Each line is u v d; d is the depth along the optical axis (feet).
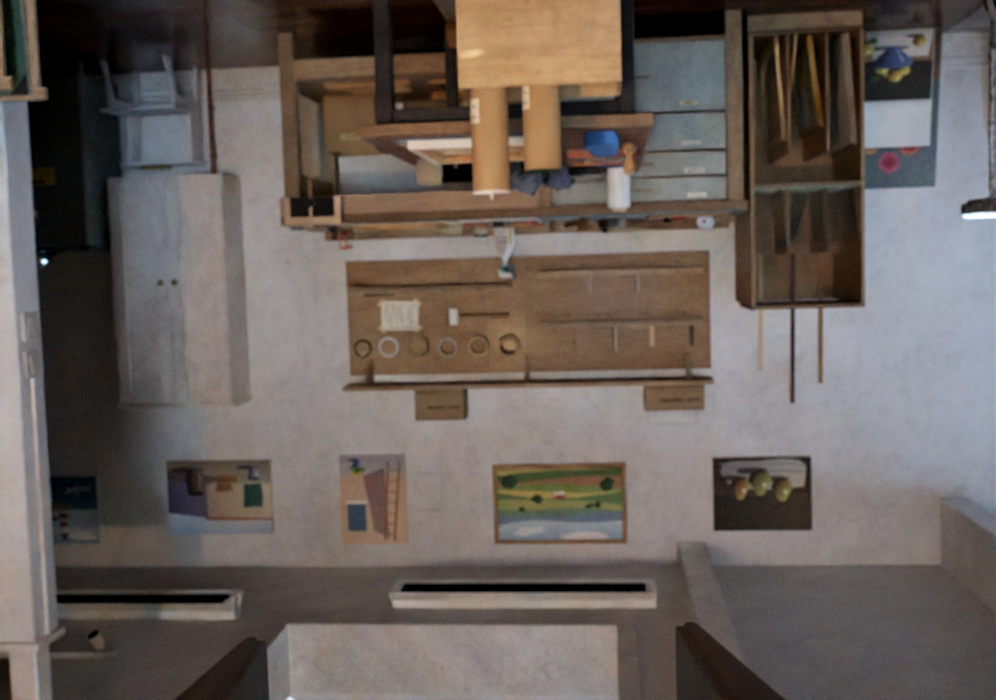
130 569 19.831
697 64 15.768
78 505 19.896
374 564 19.545
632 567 18.973
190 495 19.706
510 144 8.722
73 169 17.984
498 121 7.619
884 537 18.645
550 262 18.785
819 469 18.665
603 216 16.419
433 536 19.403
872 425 18.525
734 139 15.854
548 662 15.967
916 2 15.626
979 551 16.582
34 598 11.478
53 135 17.973
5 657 15.347
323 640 16.272
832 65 16.278
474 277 18.930
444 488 19.319
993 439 18.351
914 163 18.027
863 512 18.647
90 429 19.870
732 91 15.806
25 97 10.850
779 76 16.266
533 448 19.113
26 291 11.455
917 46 17.475
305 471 19.540
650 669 14.194
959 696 13.031
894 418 18.481
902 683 13.479
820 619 15.952
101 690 14.042
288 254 19.276
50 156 18.005
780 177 18.249
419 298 19.050
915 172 18.058
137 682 14.282
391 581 18.564
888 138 17.915
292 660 16.342
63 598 17.266
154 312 18.631
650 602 16.709
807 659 14.380
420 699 16.236
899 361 18.404
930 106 17.738
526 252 18.870
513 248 18.887
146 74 19.207
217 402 18.615
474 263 18.912
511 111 8.623
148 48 17.181
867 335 18.422
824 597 16.978
